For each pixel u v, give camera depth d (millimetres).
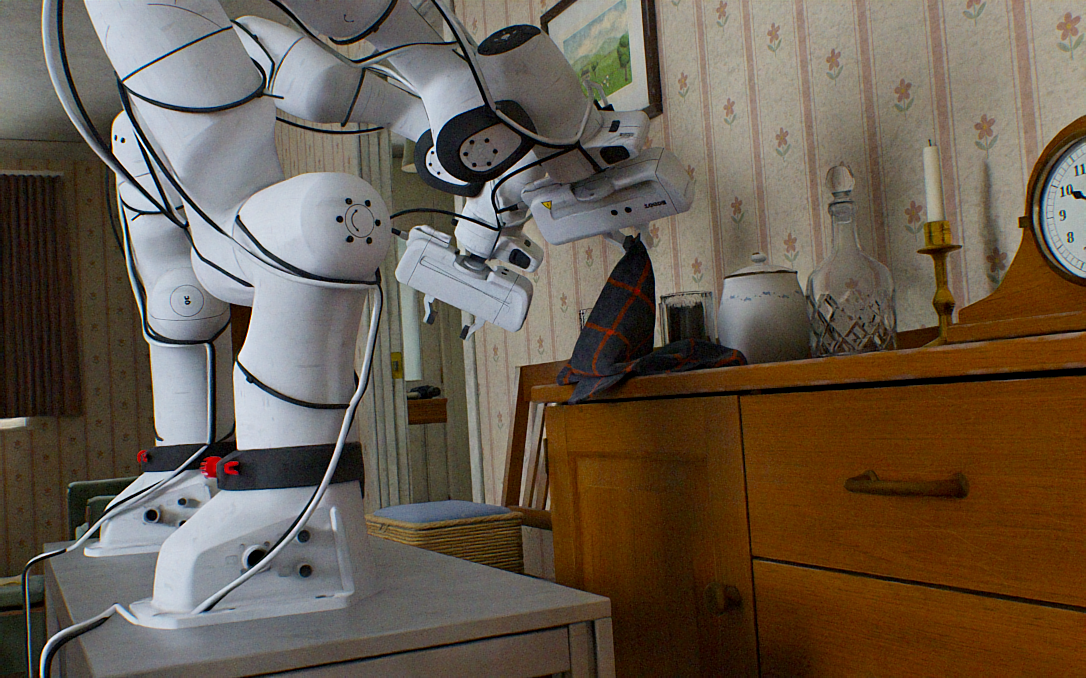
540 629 889
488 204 1515
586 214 1327
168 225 1537
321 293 964
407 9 1222
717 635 1193
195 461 1509
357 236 945
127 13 927
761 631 1110
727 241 1907
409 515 2194
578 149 1218
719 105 1915
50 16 4096
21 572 5672
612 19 2212
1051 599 798
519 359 2695
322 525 969
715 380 1142
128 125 1541
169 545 961
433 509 2218
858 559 979
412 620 868
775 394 1077
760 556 1109
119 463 5916
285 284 960
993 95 1389
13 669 3453
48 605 1643
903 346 1487
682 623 1243
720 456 1163
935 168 1335
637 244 1352
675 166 1267
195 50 942
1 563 5636
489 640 864
